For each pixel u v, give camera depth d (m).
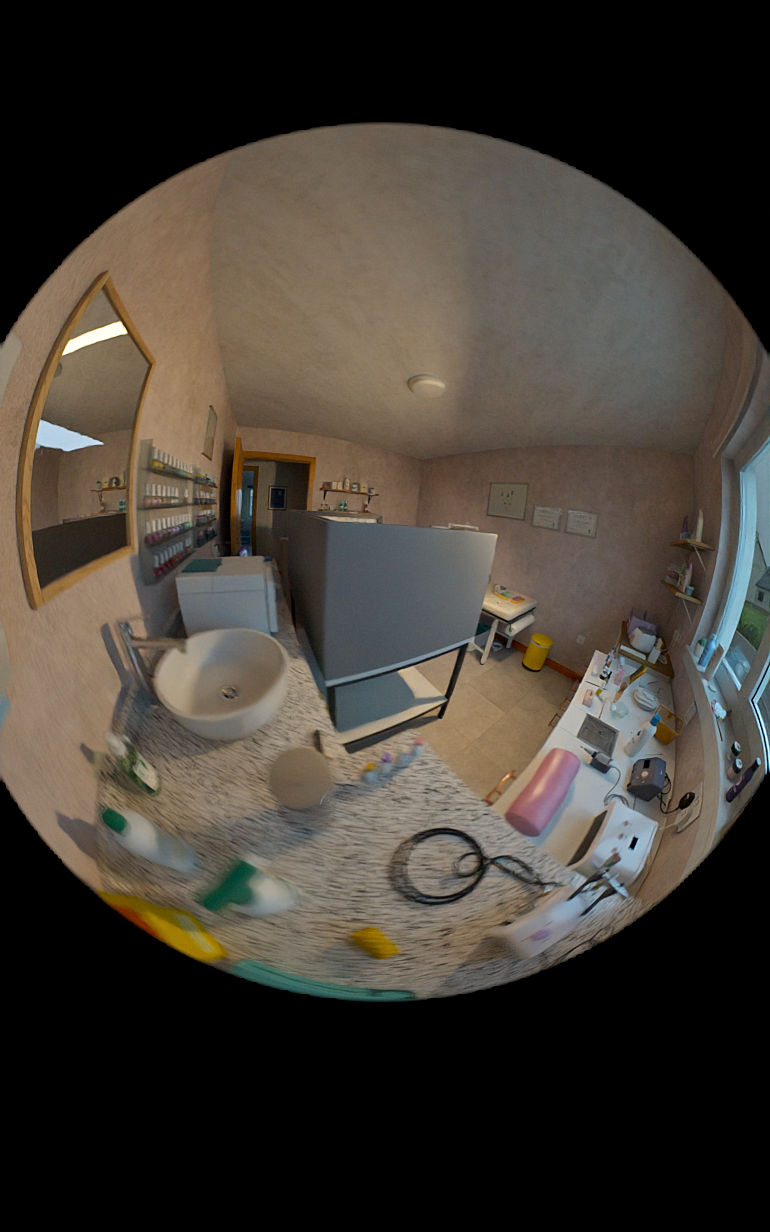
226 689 0.464
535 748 1.001
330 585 0.682
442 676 1.841
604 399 0.766
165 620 0.610
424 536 0.816
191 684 0.428
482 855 0.141
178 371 0.445
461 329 0.699
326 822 0.193
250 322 0.617
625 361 0.392
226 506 2.115
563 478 1.758
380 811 0.257
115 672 0.253
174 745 0.262
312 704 0.513
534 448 1.986
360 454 3.108
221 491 1.780
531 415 1.375
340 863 0.145
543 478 1.956
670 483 0.808
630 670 0.700
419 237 0.219
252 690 0.489
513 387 1.087
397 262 0.351
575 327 0.401
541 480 1.980
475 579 1.046
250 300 0.466
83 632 0.176
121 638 0.268
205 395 0.830
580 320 0.348
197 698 0.397
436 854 0.165
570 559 1.774
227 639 0.573
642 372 0.369
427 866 0.143
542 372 0.825
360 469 3.174
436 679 1.799
